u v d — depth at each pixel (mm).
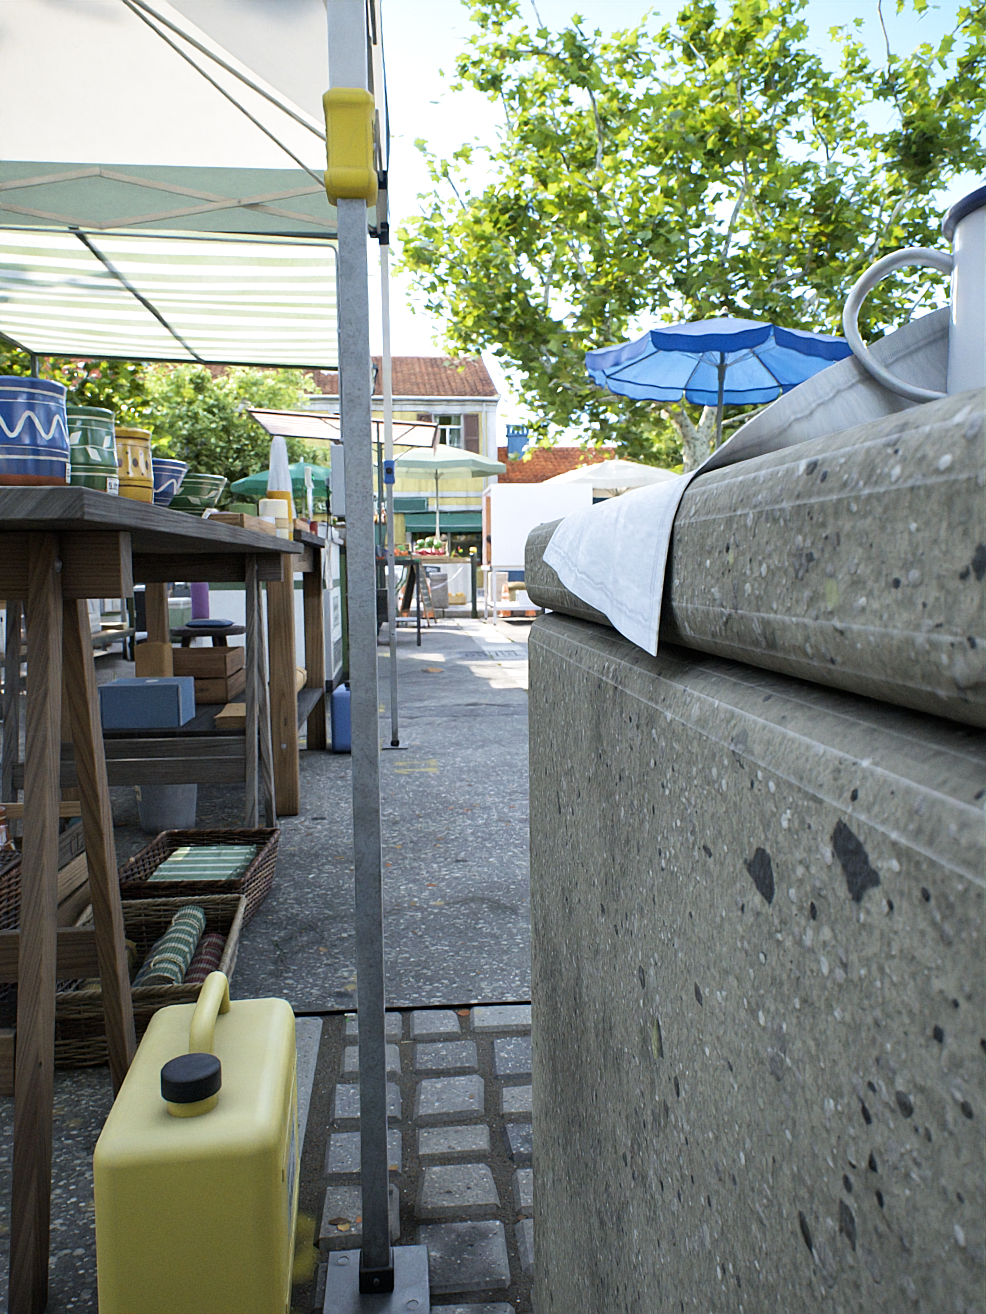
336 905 2110
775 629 235
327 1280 996
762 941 245
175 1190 833
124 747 2619
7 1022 1588
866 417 345
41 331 7013
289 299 6003
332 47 872
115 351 7603
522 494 12075
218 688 3435
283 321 6561
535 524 12120
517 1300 986
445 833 2670
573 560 455
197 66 3162
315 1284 1007
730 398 8329
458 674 6652
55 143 3581
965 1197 158
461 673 6713
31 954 975
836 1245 207
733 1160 271
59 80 3302
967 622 154
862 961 191
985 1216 153
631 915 387
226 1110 870
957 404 165
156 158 3678
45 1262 975
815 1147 216
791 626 224
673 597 318
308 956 1835
